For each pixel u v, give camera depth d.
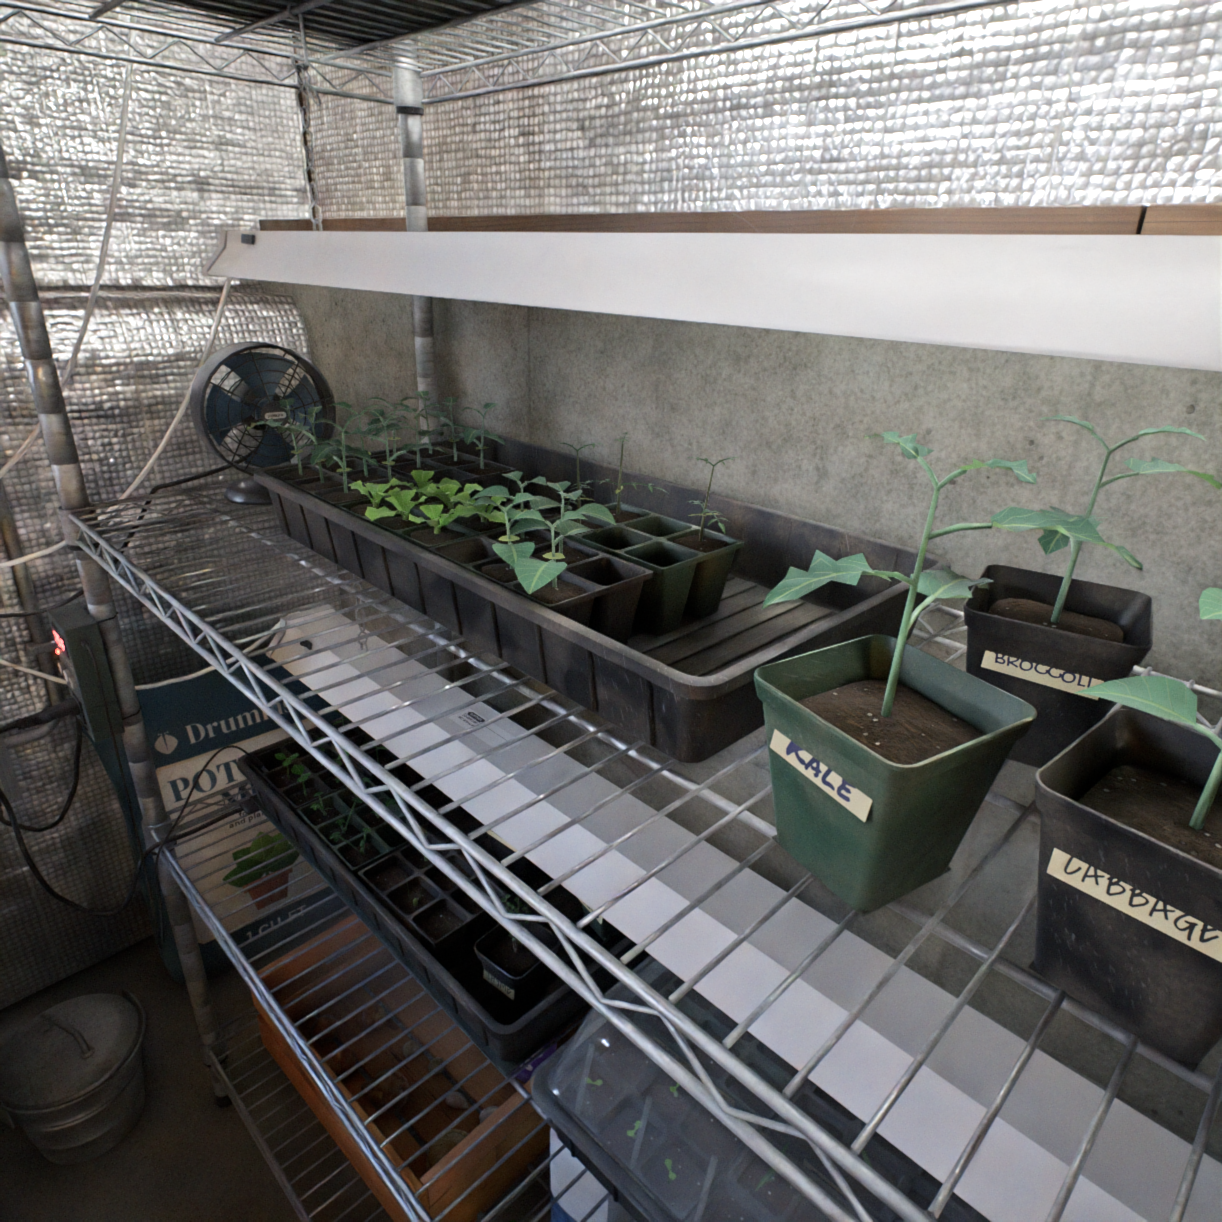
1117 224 0.530
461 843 0.380
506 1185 0.967
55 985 1.379
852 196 0.751
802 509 0.748
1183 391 0.520
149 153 1.241
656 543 0.588
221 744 1.291
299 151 1.392
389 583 0.615
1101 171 0.612
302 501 0.666
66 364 1.113
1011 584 0.480
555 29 0.941
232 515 1.336
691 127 0.847
